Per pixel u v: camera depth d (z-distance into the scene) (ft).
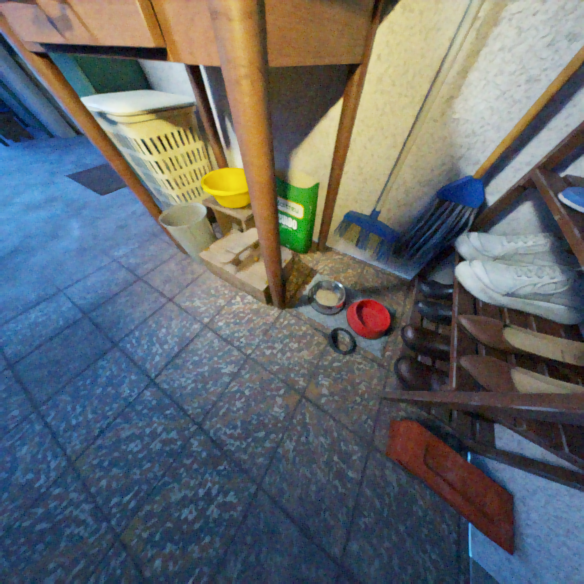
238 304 2.408
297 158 2.300
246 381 1.851
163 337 2.110
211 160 3.171
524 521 1.086
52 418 1.632
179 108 2.227
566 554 0.908
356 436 1.605
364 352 2.060
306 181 2.296
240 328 2.202
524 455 1.226
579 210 0.907
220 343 2.083
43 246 3.000
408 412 1.723
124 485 1.394
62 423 1.612
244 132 0.759
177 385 1.814
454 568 1.202
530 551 1.013
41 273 2.649
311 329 2.215
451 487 1.151
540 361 1.142
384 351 2.072
